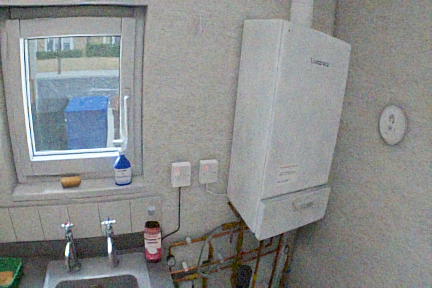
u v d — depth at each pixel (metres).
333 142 1.062
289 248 1.654
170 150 1.034
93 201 0.931
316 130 0.981
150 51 0.880
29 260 0.808
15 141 0.770
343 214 1.262
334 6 1.225
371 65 1.057
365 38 1.073
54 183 0.890
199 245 1.260
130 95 0.950
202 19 0.934
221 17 0.966
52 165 0.861
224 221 1.290
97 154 0.968
